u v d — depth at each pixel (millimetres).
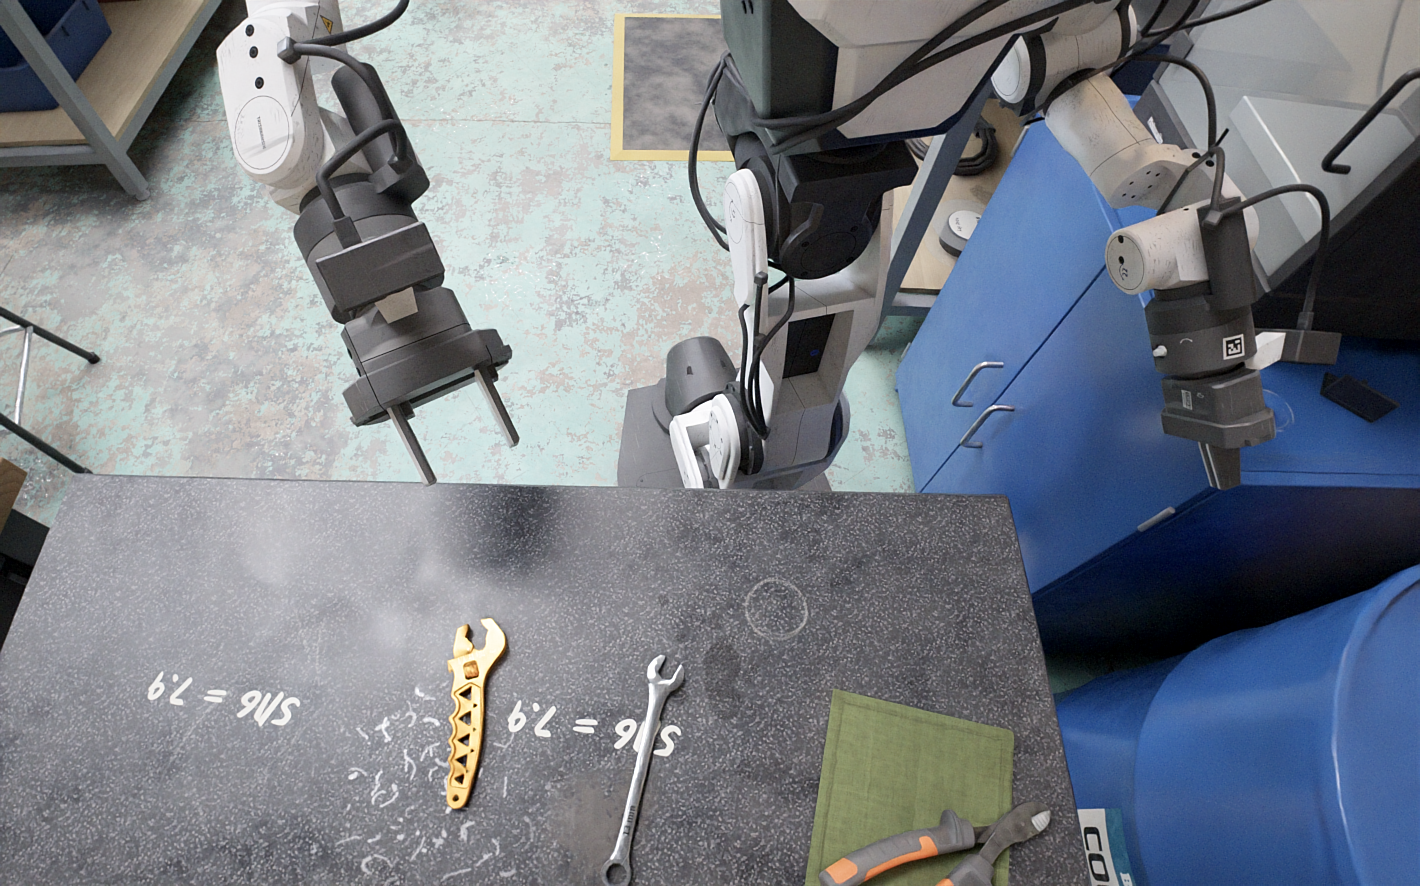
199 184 2097
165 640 546
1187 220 599
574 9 2608
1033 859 493
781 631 570
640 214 2080
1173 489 783
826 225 681
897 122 536
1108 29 654
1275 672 700
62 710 516
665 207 2098
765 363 809
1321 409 772
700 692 544
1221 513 790
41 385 1729
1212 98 601
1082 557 956
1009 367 1174
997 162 1958
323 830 487
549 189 2120
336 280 377
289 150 433
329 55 412
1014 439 1154
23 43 1584
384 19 463
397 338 469
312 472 1638
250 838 482
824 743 529
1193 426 663
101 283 1898
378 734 520
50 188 2081
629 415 1542
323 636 554
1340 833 545
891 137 564
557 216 2065
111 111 1962
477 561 589
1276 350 635
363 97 458
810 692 547
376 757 512
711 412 1001
